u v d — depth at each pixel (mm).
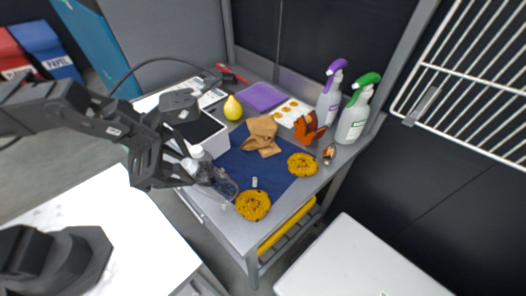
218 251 1224
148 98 860
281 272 1152
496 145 516
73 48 2366
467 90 459
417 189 729
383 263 796
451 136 571
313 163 617
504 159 520
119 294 517
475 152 553
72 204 674
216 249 1232
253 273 786
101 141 1810
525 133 471
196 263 559
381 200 875
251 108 819
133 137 303
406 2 490
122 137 297
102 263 553
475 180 588
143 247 586
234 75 956
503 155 517
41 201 1445
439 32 445
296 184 594
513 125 477
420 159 664
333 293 735
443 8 455
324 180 602
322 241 849
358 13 570
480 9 421
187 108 281
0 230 436
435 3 429
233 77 931
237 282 1123
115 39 753
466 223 673
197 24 904
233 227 515
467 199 631
